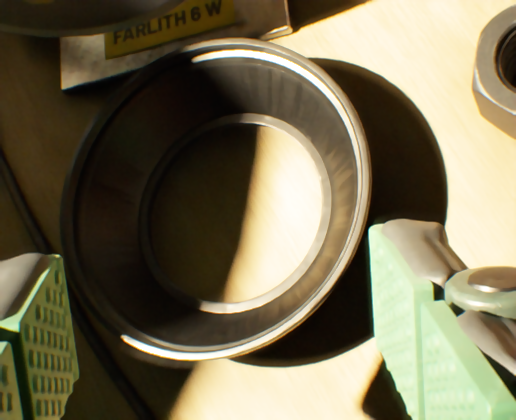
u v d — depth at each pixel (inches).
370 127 9.86
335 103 9.27
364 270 9.46
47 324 6.50
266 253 9.88
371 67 10.05
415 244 6.52
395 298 6.42
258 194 10.09
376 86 9.97
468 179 9.35
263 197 10.06
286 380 9.43
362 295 9.40
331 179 9.56
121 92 10.05
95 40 11.22
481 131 9.44
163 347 9.09
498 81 8.70
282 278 9.74
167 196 10.47
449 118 9.59
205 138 10.50
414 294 5.88
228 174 10.28
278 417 9.35
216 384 9.67
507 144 9.31
